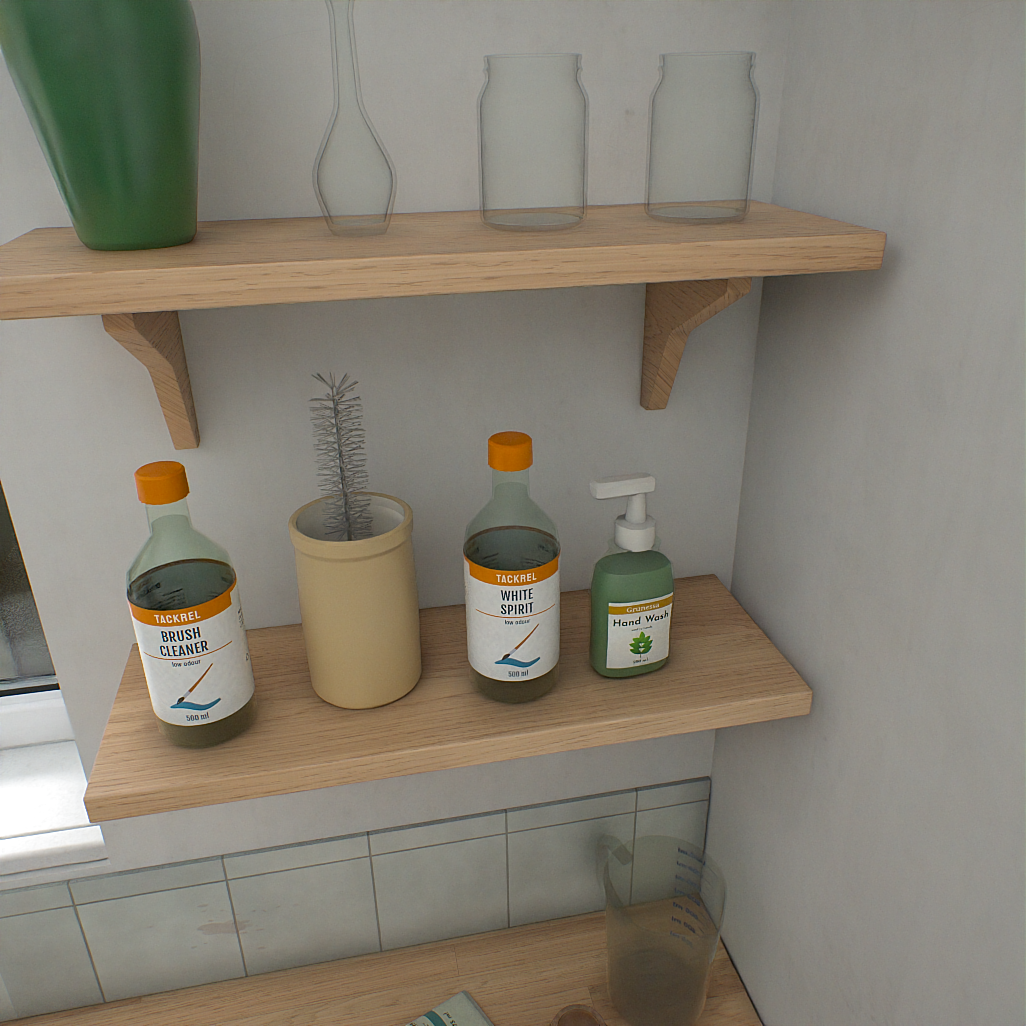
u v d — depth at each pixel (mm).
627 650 724
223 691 654
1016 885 540
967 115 516
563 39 666
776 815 860
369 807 938
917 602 608
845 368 666
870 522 654
